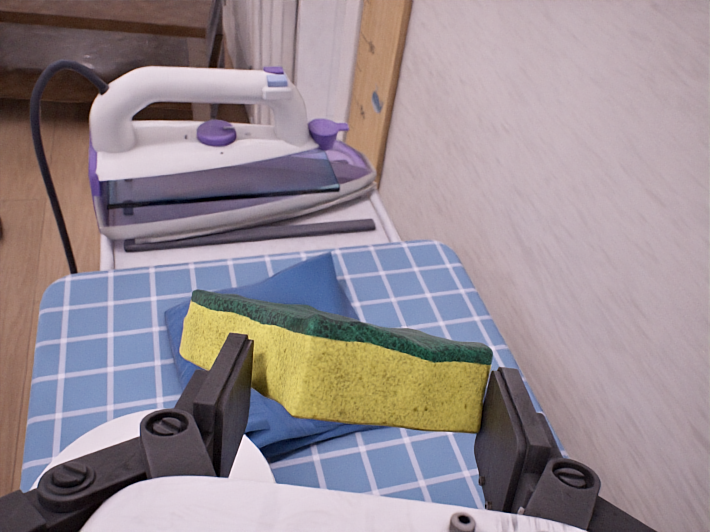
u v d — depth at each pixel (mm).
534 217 529
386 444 440
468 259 660
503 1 540
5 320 1544
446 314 538
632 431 438
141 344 476
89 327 481
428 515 109
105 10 1873
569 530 111
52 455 404
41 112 2216
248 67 2192
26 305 1586
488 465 169
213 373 154
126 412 433
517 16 521
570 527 112
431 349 168
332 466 422
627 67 405
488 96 582
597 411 474
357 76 927
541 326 536
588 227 461
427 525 106
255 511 104
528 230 540
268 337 181
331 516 105
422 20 708
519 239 556
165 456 126
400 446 440
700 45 348
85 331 478
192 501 105
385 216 646
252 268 550
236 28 2407
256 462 310
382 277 562
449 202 690
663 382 404
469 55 609
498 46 555
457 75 639
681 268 379
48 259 1709
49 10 1827
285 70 1909
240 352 168
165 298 512
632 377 432
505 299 592
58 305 493
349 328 157
